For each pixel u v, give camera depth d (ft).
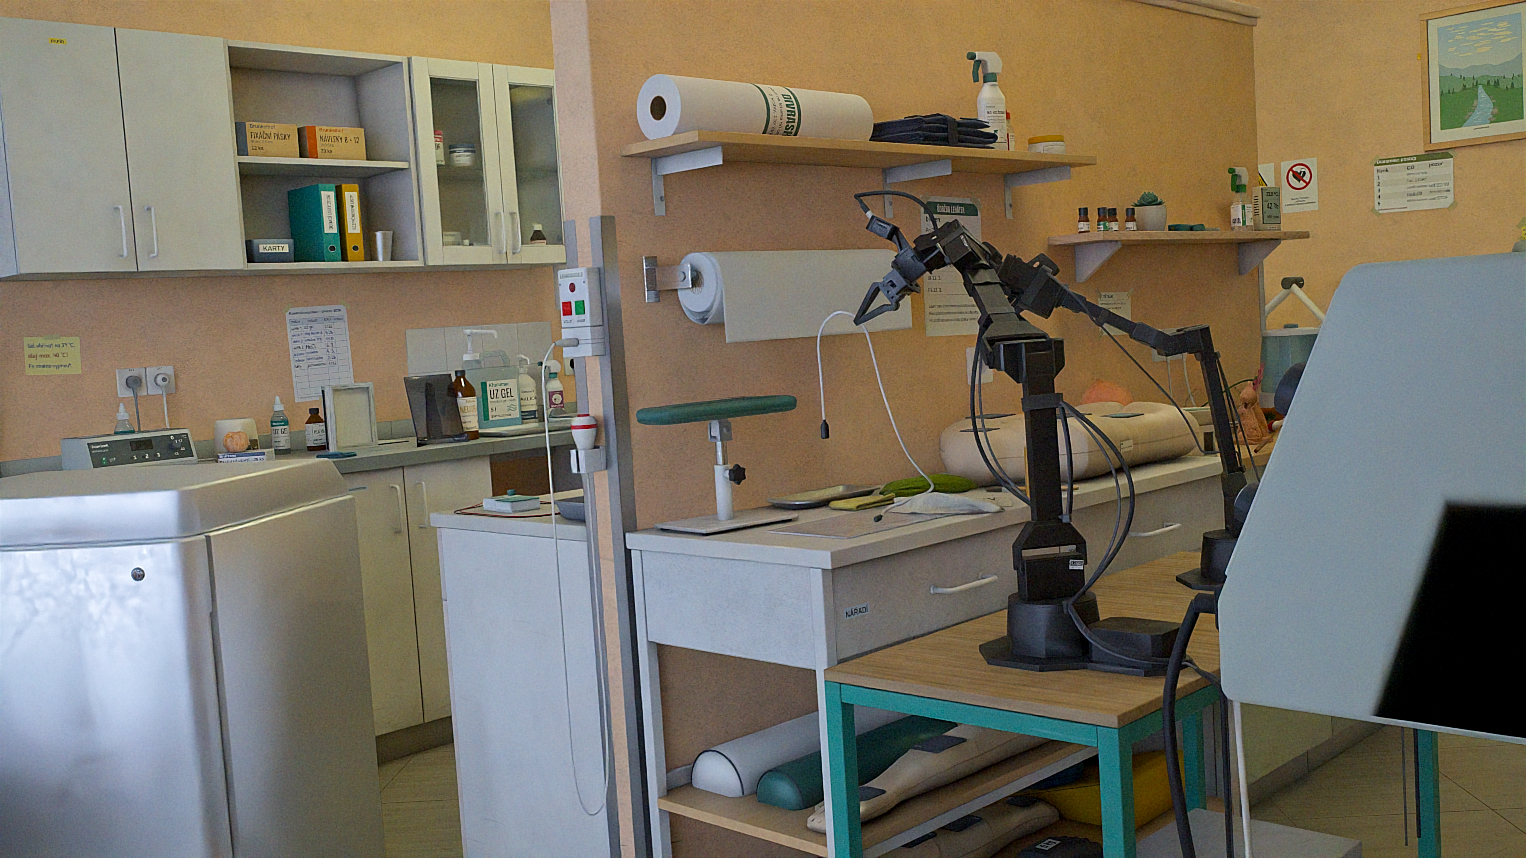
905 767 7.826
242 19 14.509
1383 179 18.443
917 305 9.935
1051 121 11.064
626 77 8.105
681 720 8.425
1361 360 2.123
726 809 7.873
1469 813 10.661
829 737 6.734
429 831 11.740
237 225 13.397
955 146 9.255
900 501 8.408
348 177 15.263
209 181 13.207
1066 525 6.673
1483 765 11.690
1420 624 2.099
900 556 7.481
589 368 8.181
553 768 8.933
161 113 12.895
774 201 8.943
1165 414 9.829
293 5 14.893
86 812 8.704
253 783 9.085
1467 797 10.992
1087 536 8.723
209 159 13.206
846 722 6.697
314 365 15.074
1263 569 2.263
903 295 7.703
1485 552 2.025
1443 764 11.776
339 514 10.316
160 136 12.890
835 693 6.680
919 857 8.672
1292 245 19.385
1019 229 10.777
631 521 8.143
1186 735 9.235
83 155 12.426
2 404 12.956
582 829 8.779
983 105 9.895
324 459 10.252
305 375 15.003
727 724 8.687
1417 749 7.736
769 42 8.904
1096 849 9.006
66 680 8.650
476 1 16.458
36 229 12.161
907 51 9.843
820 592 7.075
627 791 8.312
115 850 8.703
